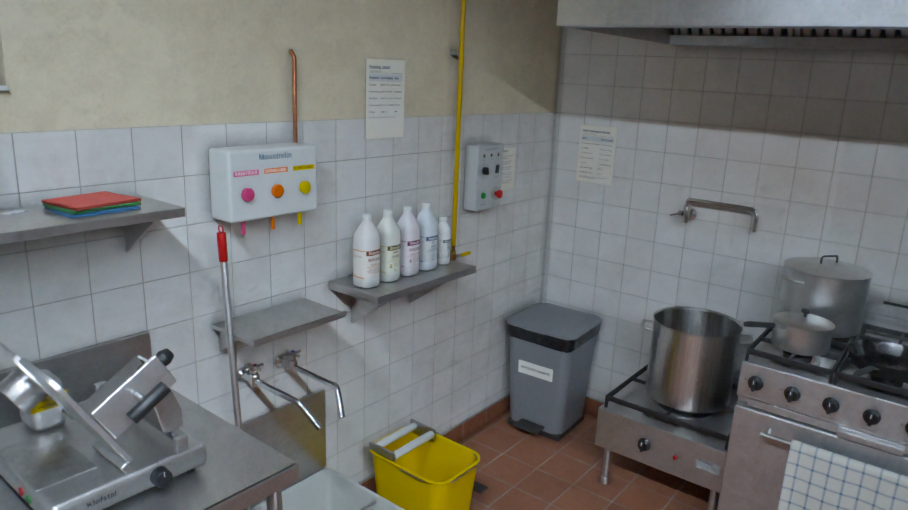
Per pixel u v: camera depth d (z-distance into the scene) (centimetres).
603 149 348.4
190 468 154.6
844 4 176.4
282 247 235.1
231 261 219.8
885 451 219.3
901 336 262.0
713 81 308.6
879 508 217.1
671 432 287.8
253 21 209.0
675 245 333.8
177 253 204.0
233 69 206.8
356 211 259.9
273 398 245.0
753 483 248.9
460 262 288.6
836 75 277.4
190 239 206.5
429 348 313.6
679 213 321.8
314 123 235.7
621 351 362.9
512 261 356.2
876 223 278.0
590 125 350.5
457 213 310.6
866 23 174.1
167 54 189.5
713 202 311.3
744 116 302.9
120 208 166.6
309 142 235.6
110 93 179.3
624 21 214.5
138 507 144.2
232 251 219.3
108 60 177.2
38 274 173.6
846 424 226.6
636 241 346.3
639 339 355.1
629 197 344.4
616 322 361.7
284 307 235.8
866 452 222.8
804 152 290.3
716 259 322.4
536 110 346.4
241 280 224.3
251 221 222.9
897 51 262.6
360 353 277.1
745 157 305.9
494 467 326.2
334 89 239.7
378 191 267.3
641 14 210.7
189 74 195.9
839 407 227.1
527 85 335.5
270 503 164.3
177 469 151.7
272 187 213.1
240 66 208.5
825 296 254.7
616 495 307.9
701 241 325.4
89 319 186.5
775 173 299.1
